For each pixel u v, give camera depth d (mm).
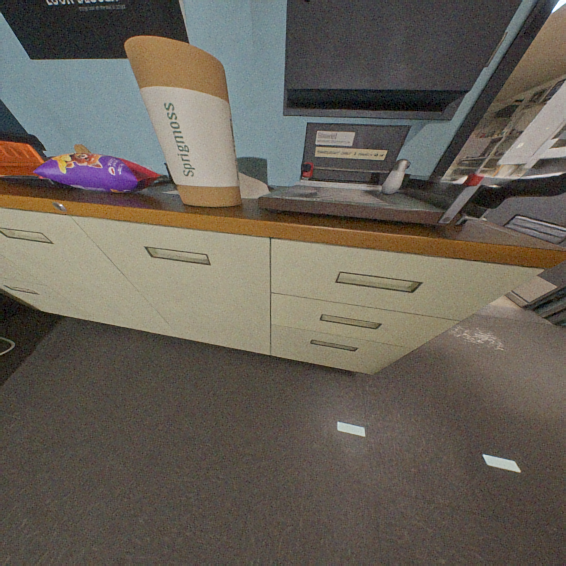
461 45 377
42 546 372
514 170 1516
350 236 250
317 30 396
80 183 336
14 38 577
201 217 272
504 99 3902
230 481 462
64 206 308
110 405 589
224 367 720
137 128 702
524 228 1278
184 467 479
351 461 506
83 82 628
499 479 492
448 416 615
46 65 612
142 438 524
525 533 418
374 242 250
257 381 680
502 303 1201
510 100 3793
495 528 422
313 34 401
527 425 605
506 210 1428
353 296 345
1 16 547
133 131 712
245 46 503
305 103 561
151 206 293
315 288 348
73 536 384
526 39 415
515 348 882
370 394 662
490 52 377
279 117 601
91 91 642
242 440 532
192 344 802
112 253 386
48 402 587
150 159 781
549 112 1306
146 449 504
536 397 685
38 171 306
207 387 652
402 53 398
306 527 409
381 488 466
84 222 330
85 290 554
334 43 405
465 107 511
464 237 238
